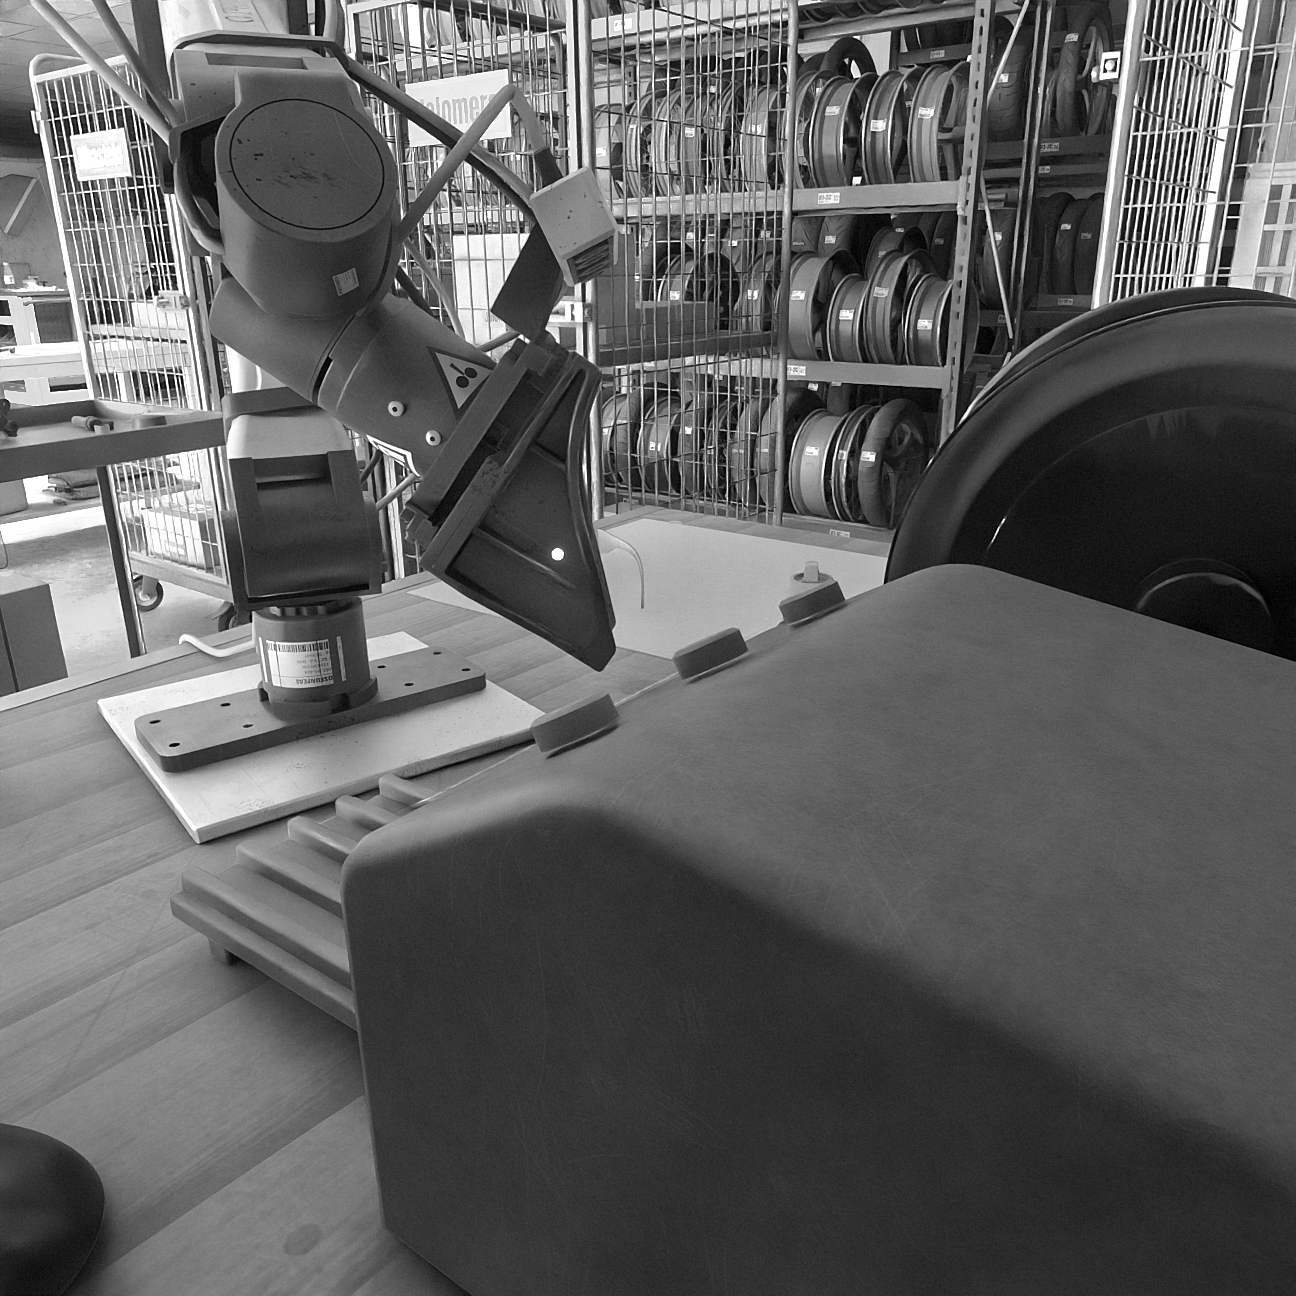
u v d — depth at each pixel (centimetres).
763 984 18.4
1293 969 17.2
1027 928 17.4
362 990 26.8
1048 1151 15.8
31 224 1185.1
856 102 546.0
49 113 1245.8
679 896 19.0
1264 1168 14.1
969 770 22.0
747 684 24.9
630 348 227.5
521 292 42.3
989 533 45.5
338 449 59.1
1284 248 189.1
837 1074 17.9
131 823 54.2
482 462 43.6
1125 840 20.2
